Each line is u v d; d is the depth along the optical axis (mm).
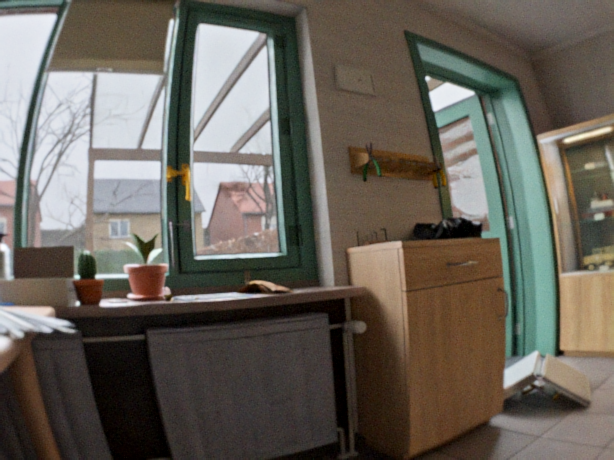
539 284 2265
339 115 1539
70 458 796
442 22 2066
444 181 1602
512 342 2381
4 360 317
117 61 1221
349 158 1527
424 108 1784
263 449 1087
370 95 1622
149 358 1027
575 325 2028
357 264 1391
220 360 1080
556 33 2154
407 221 1623
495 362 1363
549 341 2156
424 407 1162
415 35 1872
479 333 1329
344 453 1257
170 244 1273
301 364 1200
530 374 1439
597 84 2122
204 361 1059
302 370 1199
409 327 1170
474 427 1343
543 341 2197
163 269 1088
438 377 1206
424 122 1777
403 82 1760
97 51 1185
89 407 874
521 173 2380
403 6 1909
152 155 4269
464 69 2186
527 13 1964
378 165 1427
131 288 1075
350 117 1564
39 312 692
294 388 1173
